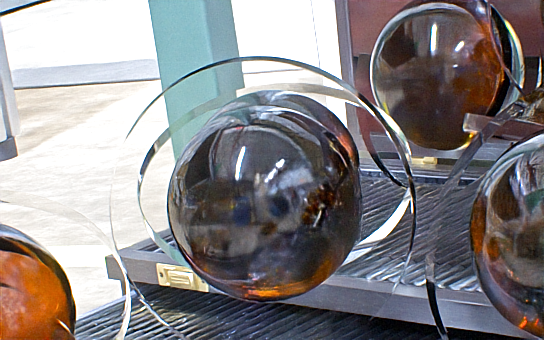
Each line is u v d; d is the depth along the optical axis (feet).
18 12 9.656
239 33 7.305
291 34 7.029
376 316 2.579
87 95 6.204
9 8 9.618
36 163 5.030
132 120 5.530
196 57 3.636
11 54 7.746
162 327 2.757
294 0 8.241
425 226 2.932
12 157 5.165
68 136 5.407
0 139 5.110
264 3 8.301
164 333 2.723
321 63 3.802
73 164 4.931
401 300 2.532
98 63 6.933
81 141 5.284
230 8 3.712
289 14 7.715
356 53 3.464
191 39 3.629
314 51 6.383
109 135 5.317
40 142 5.373
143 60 6.825
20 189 4.683
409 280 2.636
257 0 8.477
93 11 9.107
